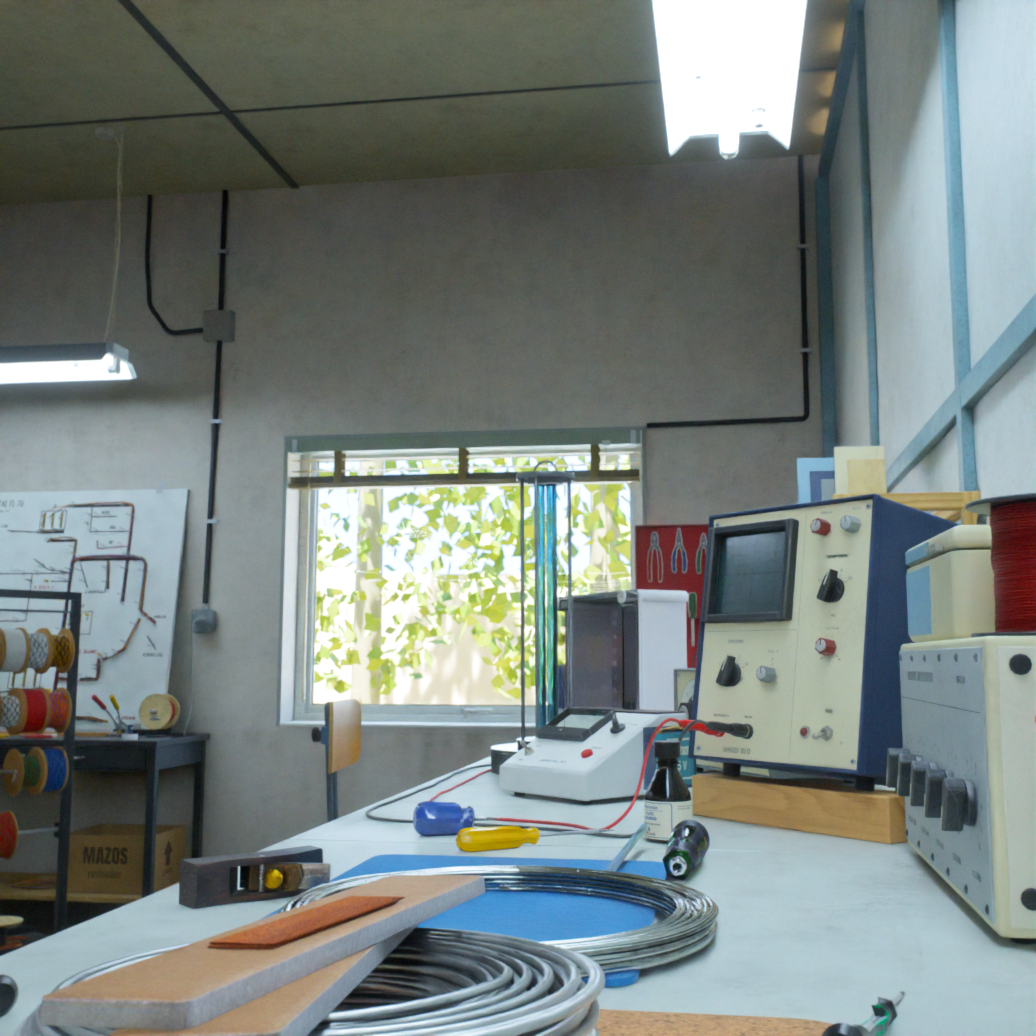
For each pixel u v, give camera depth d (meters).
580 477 4.597
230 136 4.466
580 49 3.828
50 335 5.036
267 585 4.747
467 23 3.673
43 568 4.831
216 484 4.835
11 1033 0.519
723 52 2.217
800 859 0.976
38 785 3.645
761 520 1.234
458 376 4.736
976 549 0.852
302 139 4.494
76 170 4.779
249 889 0.812
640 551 4.486
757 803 1.182
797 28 2.168
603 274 4.698
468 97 4.156
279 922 0.444
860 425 3.673
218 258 4.962
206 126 4.383
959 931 0.718
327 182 4.899
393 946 0.479
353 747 3.200
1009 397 1.762
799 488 2.692
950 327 2.204
